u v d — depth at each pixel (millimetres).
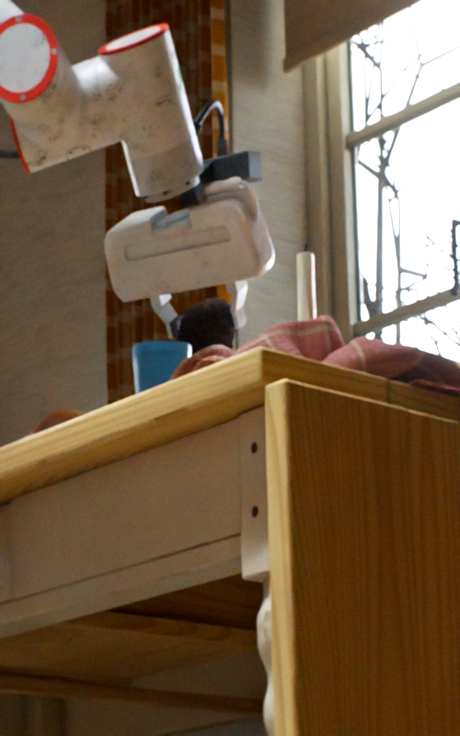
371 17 3762
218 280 2190
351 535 1784
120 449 1980
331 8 3862
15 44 2054
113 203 3916
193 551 1910
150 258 2226
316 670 1726
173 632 2258
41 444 2028
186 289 2216
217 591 2334
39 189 4323
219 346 2005
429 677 1821
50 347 4216
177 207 3742
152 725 3057
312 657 1725
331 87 3976
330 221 3933
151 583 1959
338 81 3962
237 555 1861
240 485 1858
